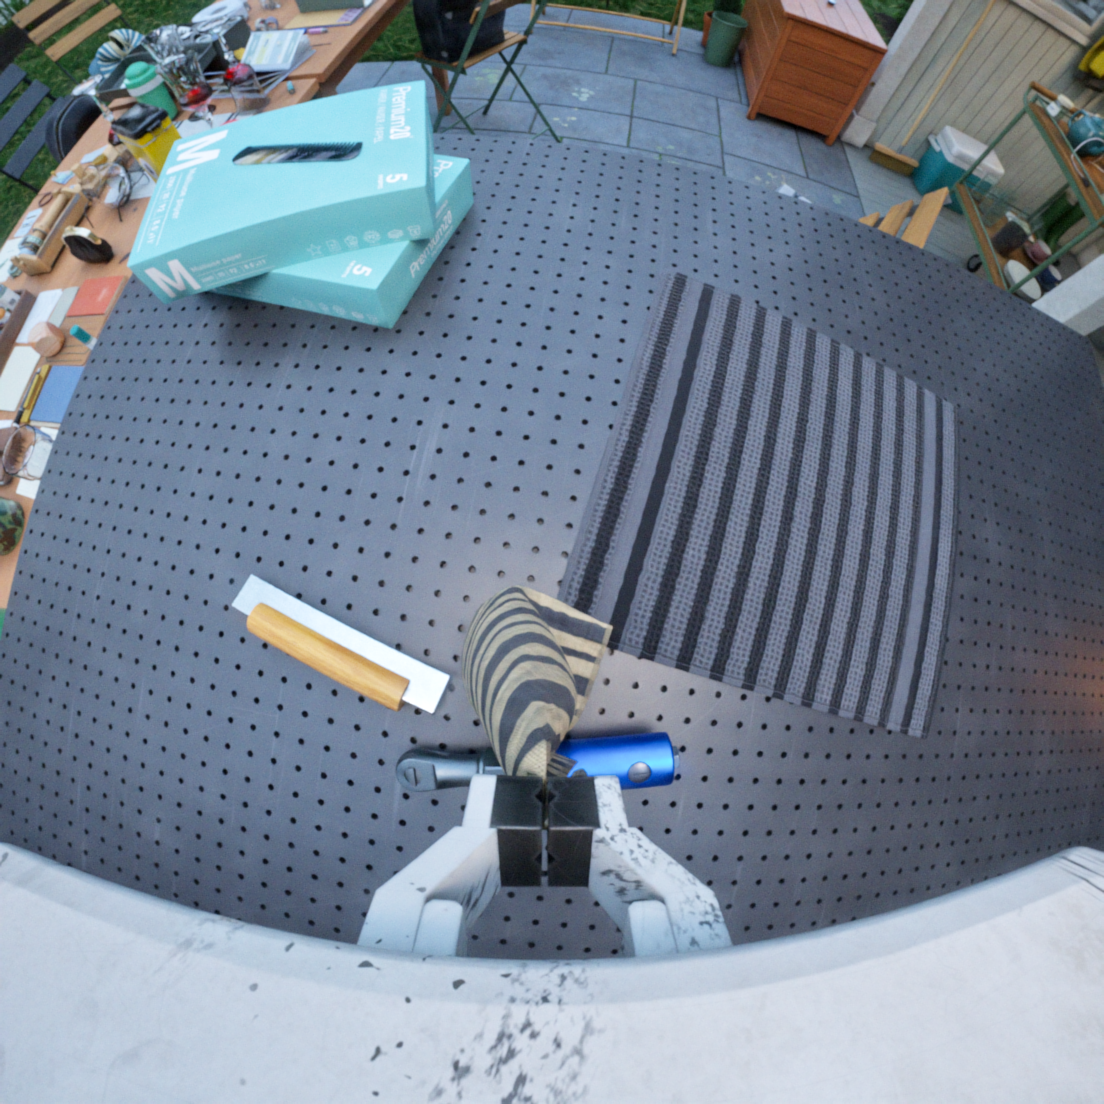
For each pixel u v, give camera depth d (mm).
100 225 642
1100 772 374
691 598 386
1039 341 495
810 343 446
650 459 407
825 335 450
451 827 344
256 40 717
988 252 1220
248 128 335
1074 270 1862
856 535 406
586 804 81
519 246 451
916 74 1389
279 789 340
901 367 455
